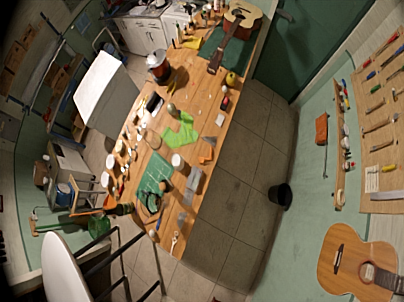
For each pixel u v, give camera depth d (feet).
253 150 5.186
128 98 3.631
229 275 4.102
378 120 1.065
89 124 2.360
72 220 2.864
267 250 4.231
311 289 1.649
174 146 2.209
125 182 2.041
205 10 2.534
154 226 1.913
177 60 2.654
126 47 6.072
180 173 2.124
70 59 3.180
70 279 0.826
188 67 2.609
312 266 1.959
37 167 1.722
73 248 2.133
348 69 2.126
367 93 1.345
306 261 2.220
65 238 2.047
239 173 4.972
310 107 4.352
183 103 2.403
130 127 2.274
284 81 4.955
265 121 5.492
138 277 3.846
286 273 2.698
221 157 5.083
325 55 2.774
